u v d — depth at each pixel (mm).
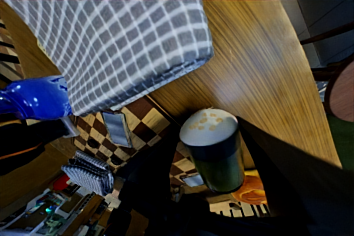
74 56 80
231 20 88
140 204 74
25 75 186
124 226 282
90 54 71
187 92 136
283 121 127
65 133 224
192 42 54
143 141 205
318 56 521
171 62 58
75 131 232
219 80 120
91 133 233
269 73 104
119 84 71
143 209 70
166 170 99
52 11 62
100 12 54
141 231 1792
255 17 82
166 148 103
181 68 77
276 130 135
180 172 236
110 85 72
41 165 728
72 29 65
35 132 165
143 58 59
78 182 296
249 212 1863
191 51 55
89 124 217
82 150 296
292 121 123
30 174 650
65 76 95
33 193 672
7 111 97
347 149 392
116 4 51
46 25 69
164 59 57
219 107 137
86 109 90
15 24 131
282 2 448
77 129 237
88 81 82
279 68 99
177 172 239
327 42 482
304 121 119
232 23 89
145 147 214
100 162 284
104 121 186
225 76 116
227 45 100
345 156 384
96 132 226
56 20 64
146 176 79
